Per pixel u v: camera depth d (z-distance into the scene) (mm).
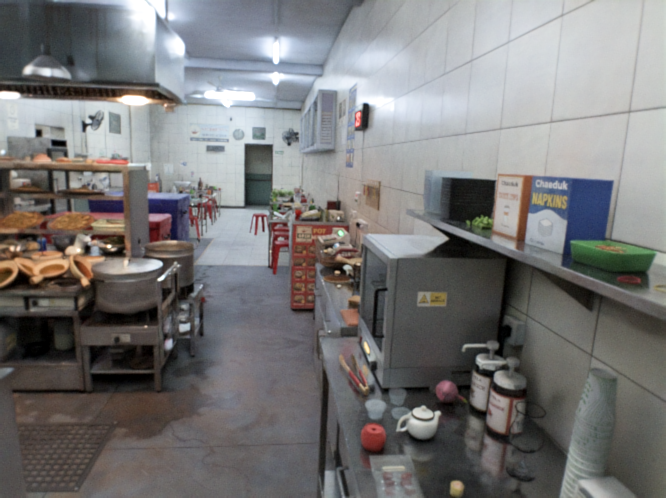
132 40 2405
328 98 5902
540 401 1318
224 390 3104
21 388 2892
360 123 3917
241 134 14177
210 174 14306
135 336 2910
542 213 1034
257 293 5420
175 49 2921
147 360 3090
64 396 2909
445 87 2114
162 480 2193
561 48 1241
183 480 2202
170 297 3152
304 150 8495
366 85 3978
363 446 1180
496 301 1482
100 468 2249
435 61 2250
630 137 992
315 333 3268
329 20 5258
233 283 5811
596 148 1102
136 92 3109
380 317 1903
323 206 7288
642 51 956
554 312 1263
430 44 2326
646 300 641
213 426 2674
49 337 3301
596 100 1102
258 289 5590
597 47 1097
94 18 2359
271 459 2398
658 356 907
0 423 1468
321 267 3150
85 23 2357
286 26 5562
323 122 5953
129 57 2420
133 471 2244
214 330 4189
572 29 1193
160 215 5259
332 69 6429
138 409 2811
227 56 7320
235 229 10302
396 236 1820
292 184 14709
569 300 1199
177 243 3853
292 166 14598
